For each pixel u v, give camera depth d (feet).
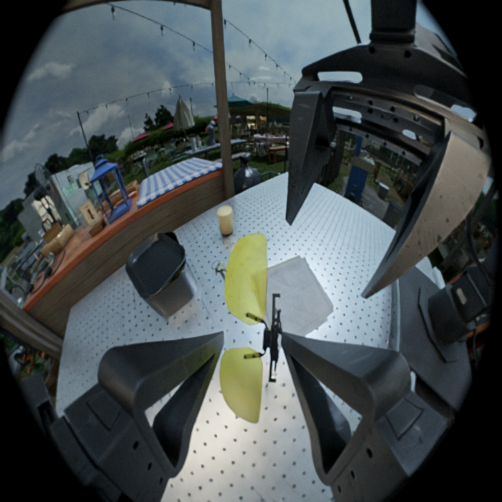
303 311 0.814
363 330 0.619
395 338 0.461
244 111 33.766
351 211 1.742
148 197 1.509
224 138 1.772
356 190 6.641
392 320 0.562
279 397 0.486
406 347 0.308
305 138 0.198
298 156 0.215
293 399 0.464
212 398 0.494
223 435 0.351
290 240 1.363
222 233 1.453
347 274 0.985
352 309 0.757
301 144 0.206
